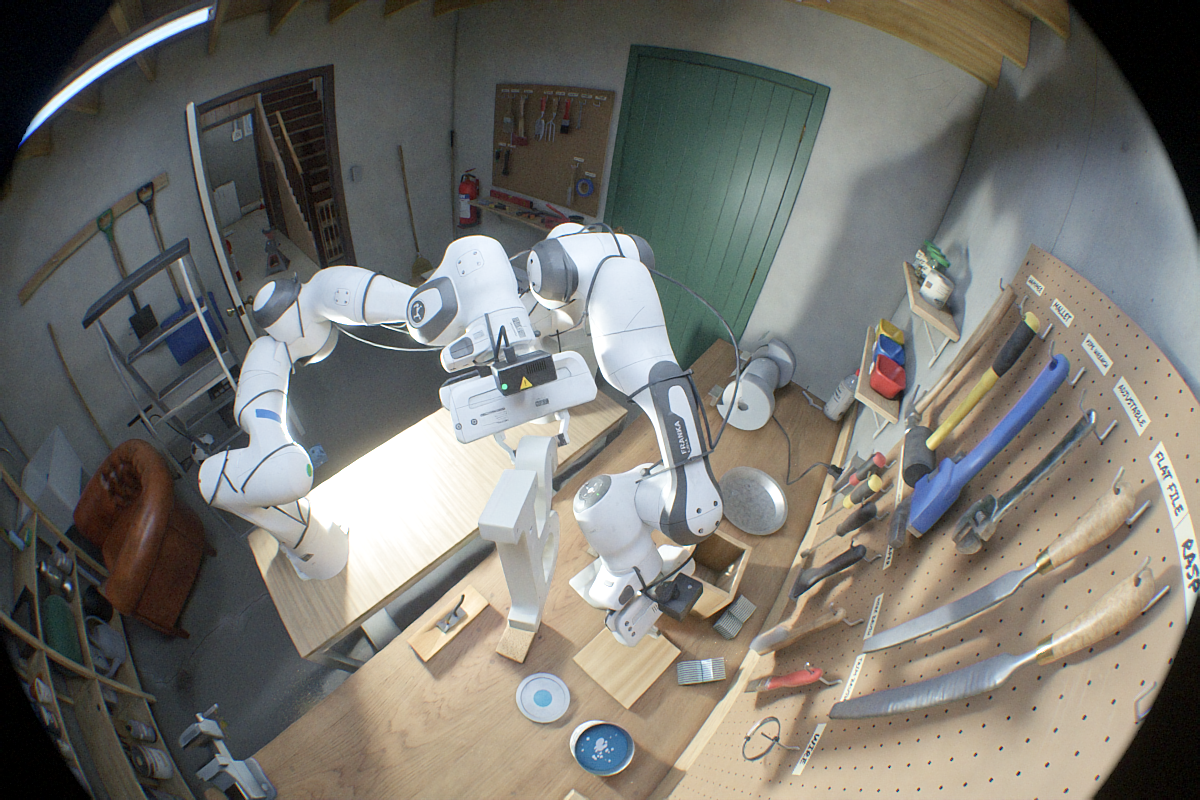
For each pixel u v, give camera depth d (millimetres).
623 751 548
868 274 1413
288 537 591
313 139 3395
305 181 2656
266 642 1195
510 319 484
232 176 4261
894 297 1377
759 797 287
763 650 598
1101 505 84
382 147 2129
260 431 511
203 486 445
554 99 1788
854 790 180
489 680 678
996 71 386
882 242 1289
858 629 413
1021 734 69
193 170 1095
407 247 2871
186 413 1805
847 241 1402
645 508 553
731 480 1109
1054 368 196
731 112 1378
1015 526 214
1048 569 122
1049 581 133
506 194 2480
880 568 467
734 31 1089
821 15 808
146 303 1225
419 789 476
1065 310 206
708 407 1316
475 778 521
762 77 1173
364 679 618
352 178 2099
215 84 854
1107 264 121
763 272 1759
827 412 1362
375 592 730
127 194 756
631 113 1670
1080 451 147
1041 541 165
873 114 984
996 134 491
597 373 2725
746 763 383
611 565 567
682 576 582
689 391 512
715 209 1740
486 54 1866
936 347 731
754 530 1003
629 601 589
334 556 724
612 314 519
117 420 1243
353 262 2522
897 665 278
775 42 1026
